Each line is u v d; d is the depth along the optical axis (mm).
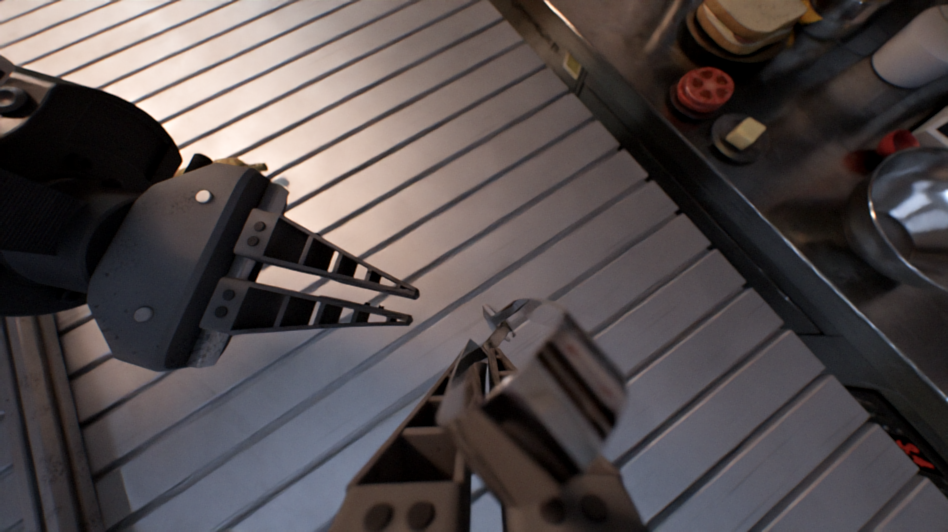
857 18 409
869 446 308
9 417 301
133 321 109
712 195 409
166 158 163
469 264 368
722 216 449
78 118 125
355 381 333
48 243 106
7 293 117
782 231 361
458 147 415
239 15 490
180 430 322
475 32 476
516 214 399
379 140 420
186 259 117
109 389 335
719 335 341
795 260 361
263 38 476
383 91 443
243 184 128
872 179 308
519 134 419
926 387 318
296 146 419
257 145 426
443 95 440
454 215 387
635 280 360
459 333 346
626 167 402
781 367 330
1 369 313
